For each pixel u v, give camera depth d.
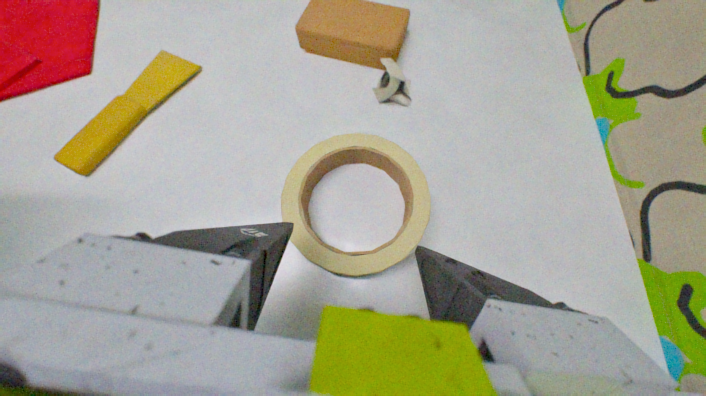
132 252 0.059
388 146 0.182
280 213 0.188
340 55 0.239
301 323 0.161
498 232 0.183
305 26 0.226
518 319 0.068
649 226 0.169
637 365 0.061
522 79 0.237
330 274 0.172
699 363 0.137
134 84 0.227
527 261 0.175
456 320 0.088
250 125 0.218
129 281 0.052
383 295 0.168
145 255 0.059
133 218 0.187
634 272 0.172
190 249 0.068
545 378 0.056
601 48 0.218
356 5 0.237
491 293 0.081
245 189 0.196
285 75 0.239
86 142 0.199
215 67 0.243
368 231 0.183
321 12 0.233
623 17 0.199
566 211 0.189
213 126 0.217
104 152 0.202
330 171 0.201
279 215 0.188
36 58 0.239
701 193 0.143
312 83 0.235
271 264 0.094
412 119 0.220
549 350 0.060
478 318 0.075
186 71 0.233
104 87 0.234
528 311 0.071
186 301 0.051
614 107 0.202
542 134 0.214
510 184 0.197
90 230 0.183
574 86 0.234
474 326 0.076
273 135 0.214
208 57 0.248
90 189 0.196
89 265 0.053
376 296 0.167
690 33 0.153
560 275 0.172
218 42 0.255
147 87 0.226
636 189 0.180
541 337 0.063
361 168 0.202
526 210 0.189
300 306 0.165
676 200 0.155
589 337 0.067
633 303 0.165
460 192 0.195
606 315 0.163
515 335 0.062
